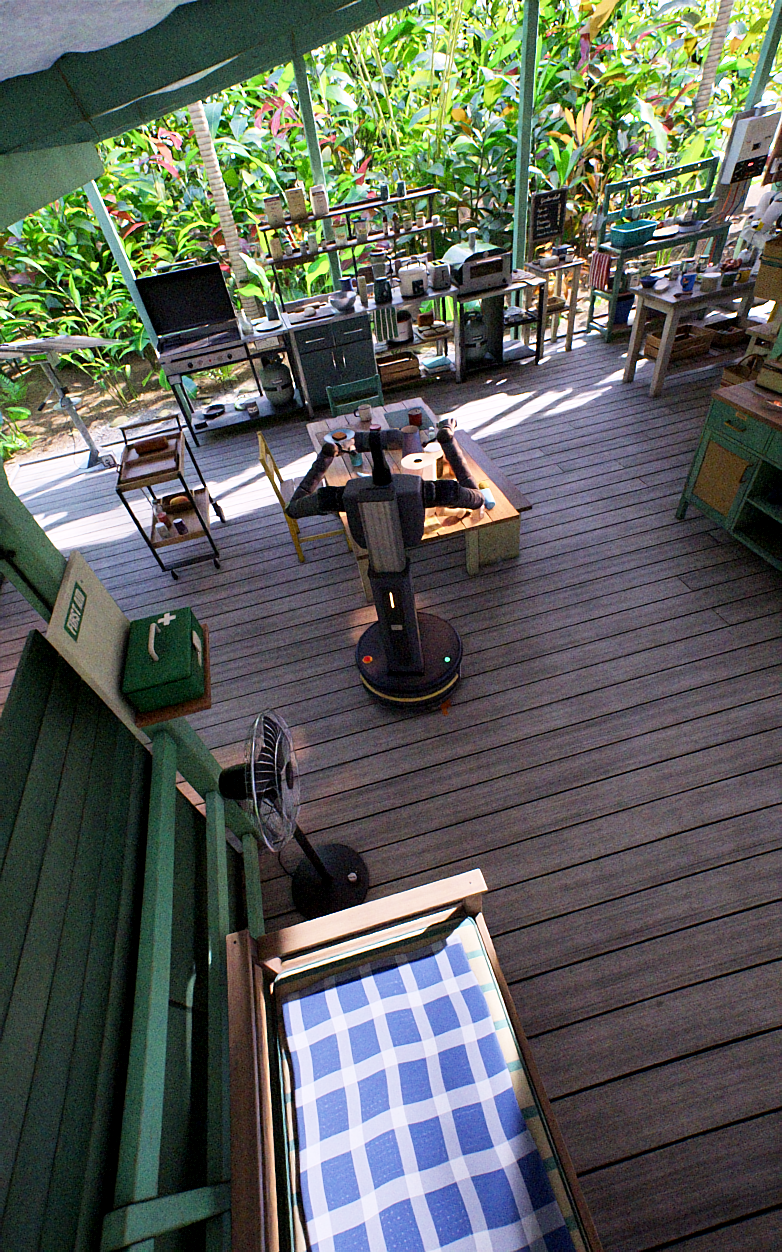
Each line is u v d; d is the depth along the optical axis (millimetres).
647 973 1802
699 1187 1482
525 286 4951
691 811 2149
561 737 2466
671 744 2363
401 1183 1276
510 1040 1427
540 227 5128
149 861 1306
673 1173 1503
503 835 2189
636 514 3548
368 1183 1284
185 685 1265
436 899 1567
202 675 1341
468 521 2552
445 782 2392
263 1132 1296
